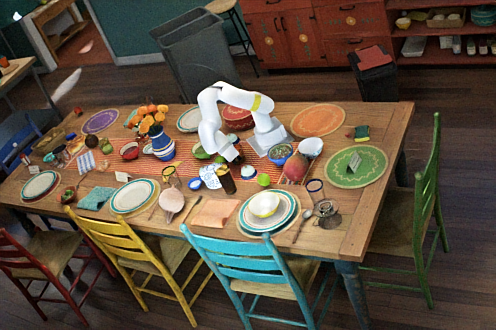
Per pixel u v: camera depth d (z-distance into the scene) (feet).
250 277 7.410
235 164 8.236
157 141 9.101
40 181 10.240
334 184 7.513
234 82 13.798
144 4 17.919
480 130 11.102
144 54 19.617
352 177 7.506
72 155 10.644
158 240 9.330
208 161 8.959
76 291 11.142
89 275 11.425
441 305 8.189
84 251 12.142
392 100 11.917
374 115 8.517
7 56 22.769
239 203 7.865
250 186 8.099
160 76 18.433
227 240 7.403
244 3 14.333
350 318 8.577
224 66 13.443
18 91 22.431
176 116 10.551
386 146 7.824
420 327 8.013
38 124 16.708
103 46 23.112
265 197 7.557
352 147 8.031
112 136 10.774
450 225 9.395
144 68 19.486
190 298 10.021
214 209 7.915
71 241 10.107
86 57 22.733
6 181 10.814
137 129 9.892
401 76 13.698
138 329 9.788
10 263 9.352
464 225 9.284
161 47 12.783
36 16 21.924
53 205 9.456
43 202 9.652
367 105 8.795
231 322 9.279
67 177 10.078
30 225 11.000
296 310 9.053
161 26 13.963
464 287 8.297
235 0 14.998
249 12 14.475
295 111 9.331
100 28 19.576
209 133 7.894
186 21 14.196
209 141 7.957
